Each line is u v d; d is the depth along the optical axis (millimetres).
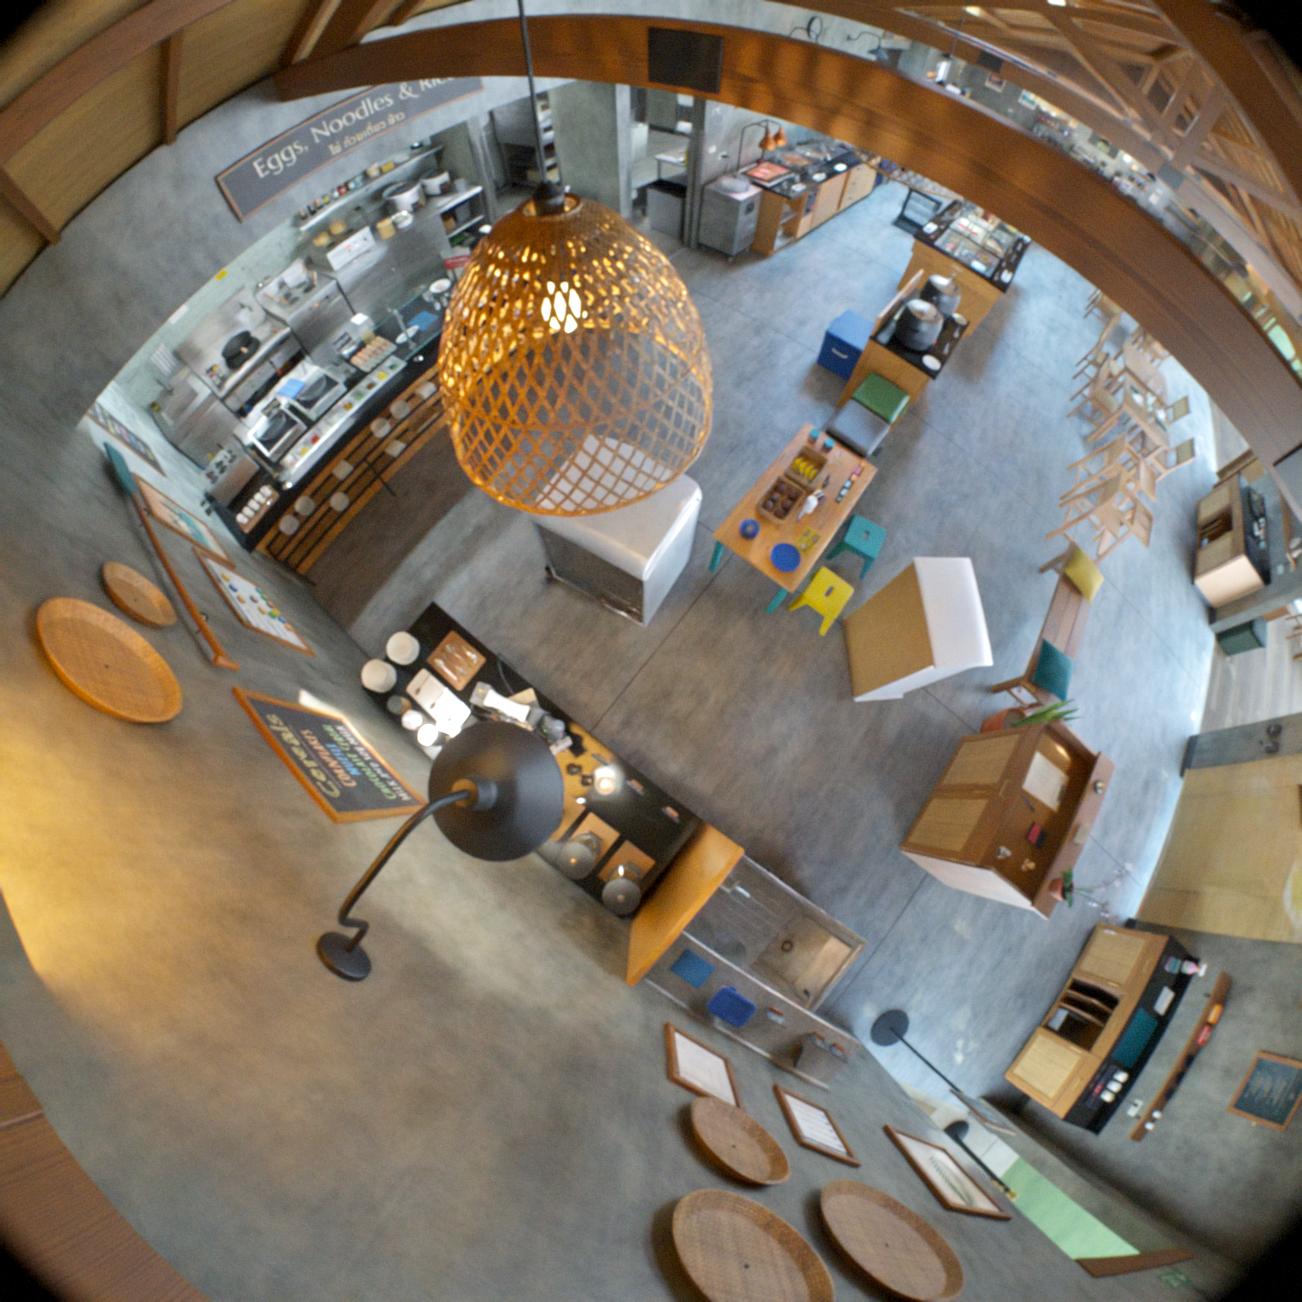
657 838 2264
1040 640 2925
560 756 2366
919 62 3641
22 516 633
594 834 2053
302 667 1933
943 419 3951
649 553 2514
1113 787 3045
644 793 2320
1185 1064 1202
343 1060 484
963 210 3922
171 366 2952
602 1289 295
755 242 4486
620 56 608
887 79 430
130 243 960
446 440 3868
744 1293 336
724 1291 335
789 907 2176
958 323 3226
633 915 2311
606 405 3934
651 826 2279
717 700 3296
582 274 542
